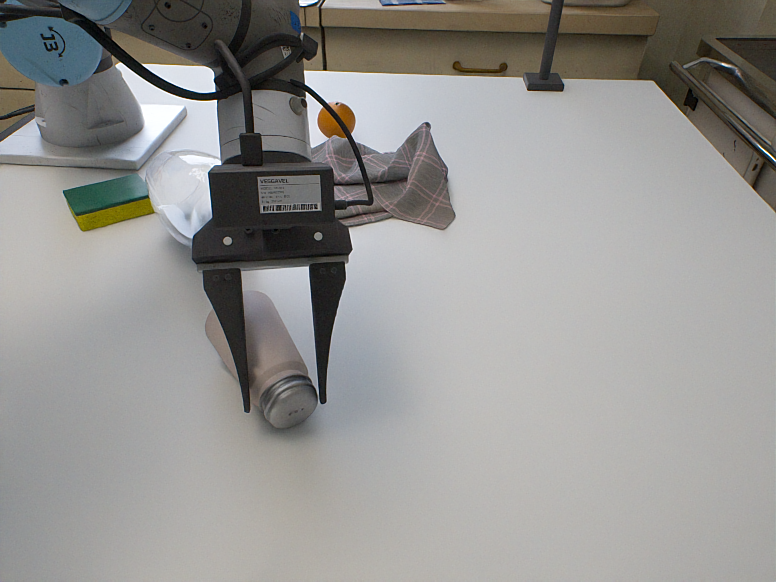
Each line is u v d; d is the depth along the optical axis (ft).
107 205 2.005
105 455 1.291
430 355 1.552
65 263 1.860
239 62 1.220
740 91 3.196
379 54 3.937
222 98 1.244
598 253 1.949
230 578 1.083
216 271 1.260
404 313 1.688
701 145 2.646
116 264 1.860
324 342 1.303
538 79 3.230
